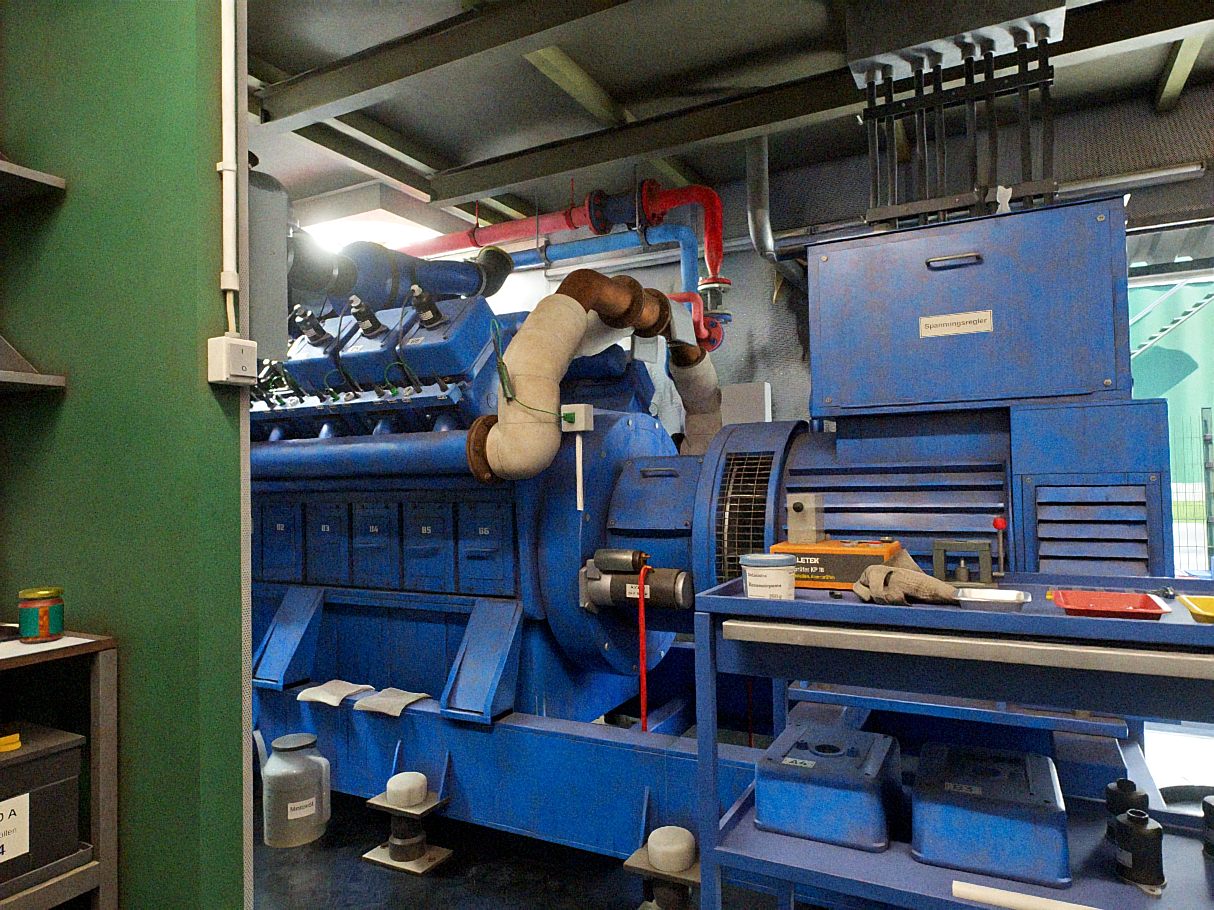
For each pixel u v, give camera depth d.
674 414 4.123
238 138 1.385
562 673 2.488
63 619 1.359
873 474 2.008
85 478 1.450
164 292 1.346
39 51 1.549
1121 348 1.700
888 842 1.208
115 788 1.366
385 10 2.480
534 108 3.163
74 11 1.492
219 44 1.356
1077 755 1.553
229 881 1.321
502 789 2.158
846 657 1.100
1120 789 1.204
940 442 1.960
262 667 2.621
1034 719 1.714
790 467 2.093
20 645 1.316
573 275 2.259
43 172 1.535
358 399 2.211
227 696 1.329
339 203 4.035
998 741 2.607
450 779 2.244
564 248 3.591
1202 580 1.239
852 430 2.062
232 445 1.353
